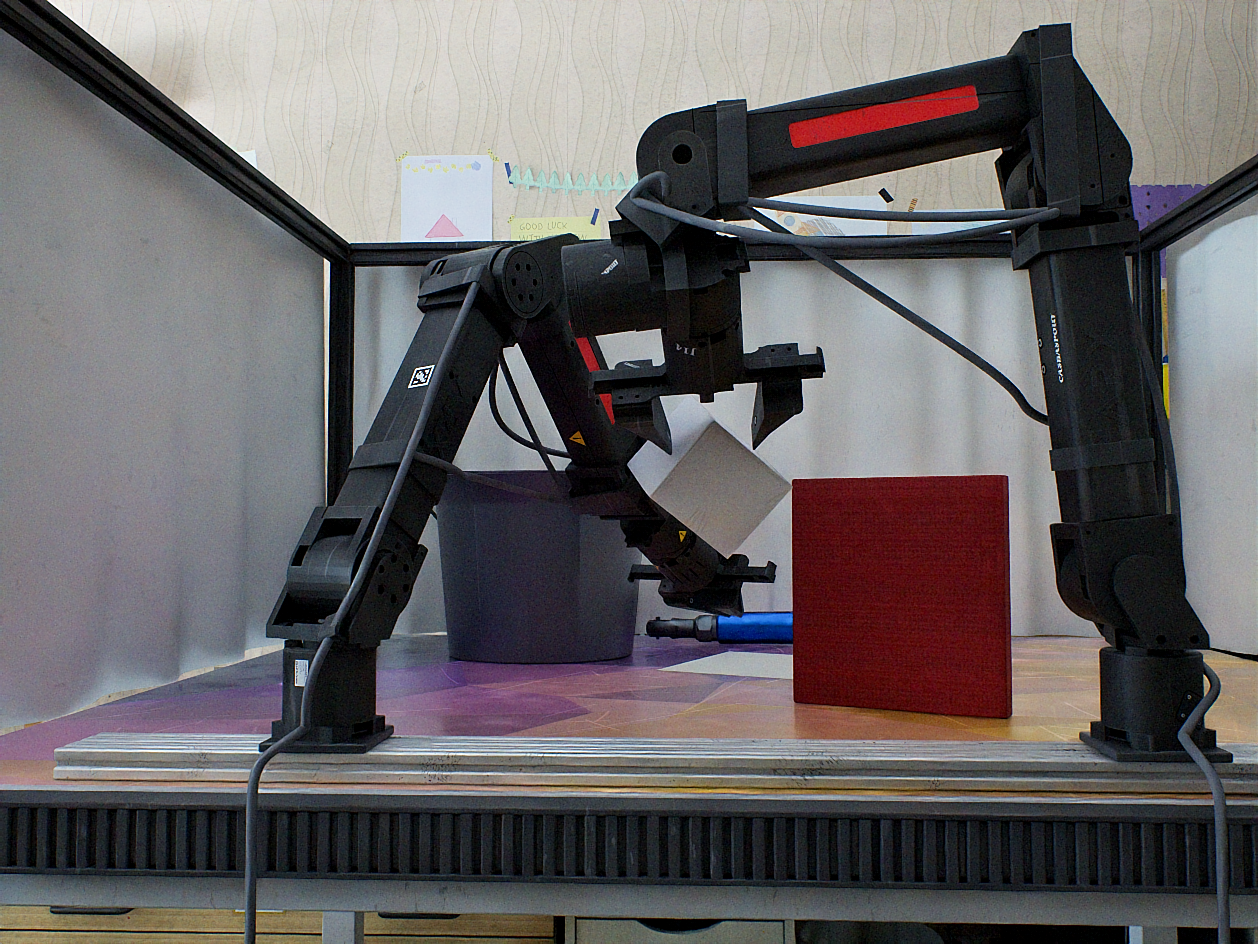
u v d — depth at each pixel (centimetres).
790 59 259.2
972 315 170.9
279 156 263.0
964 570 99.0
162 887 73.2
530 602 134.1
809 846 67.4
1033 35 71.8
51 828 70.1
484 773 72.7
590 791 71.0
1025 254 75.0
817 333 171.4
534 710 101.7
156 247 119.2
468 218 260.2
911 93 73.3
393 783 73.0
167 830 69.4
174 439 121.8
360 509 77.6
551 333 95.7
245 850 69.0
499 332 89.3
